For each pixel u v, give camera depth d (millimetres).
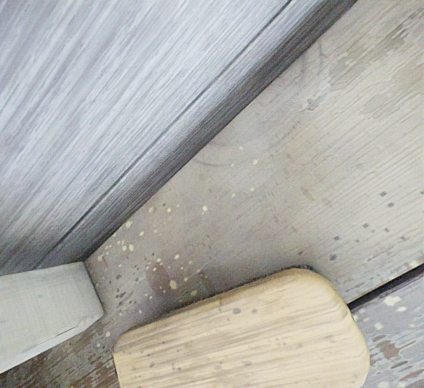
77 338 234
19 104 114
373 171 139
